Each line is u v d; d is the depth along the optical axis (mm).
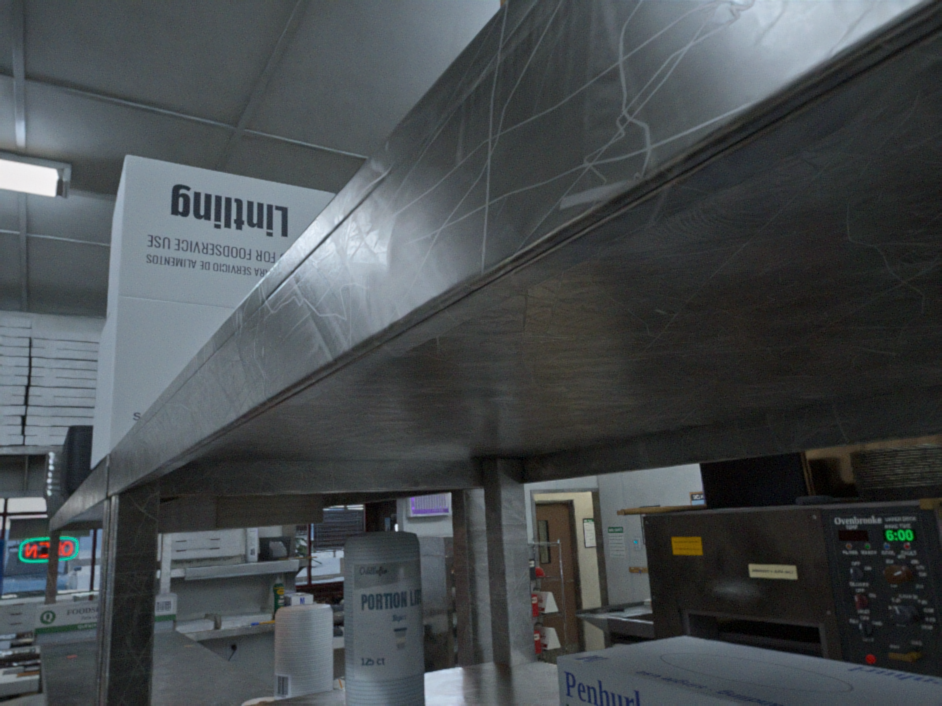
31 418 3571
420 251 137
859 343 339
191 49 1941
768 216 183
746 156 81
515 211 109
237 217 858
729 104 76
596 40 96
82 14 1790
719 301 257
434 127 136
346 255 171
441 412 485
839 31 65
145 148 2423
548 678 746
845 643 2385
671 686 419
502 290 125
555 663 9116
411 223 141
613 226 99
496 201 114
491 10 1853
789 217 184
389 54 2005
